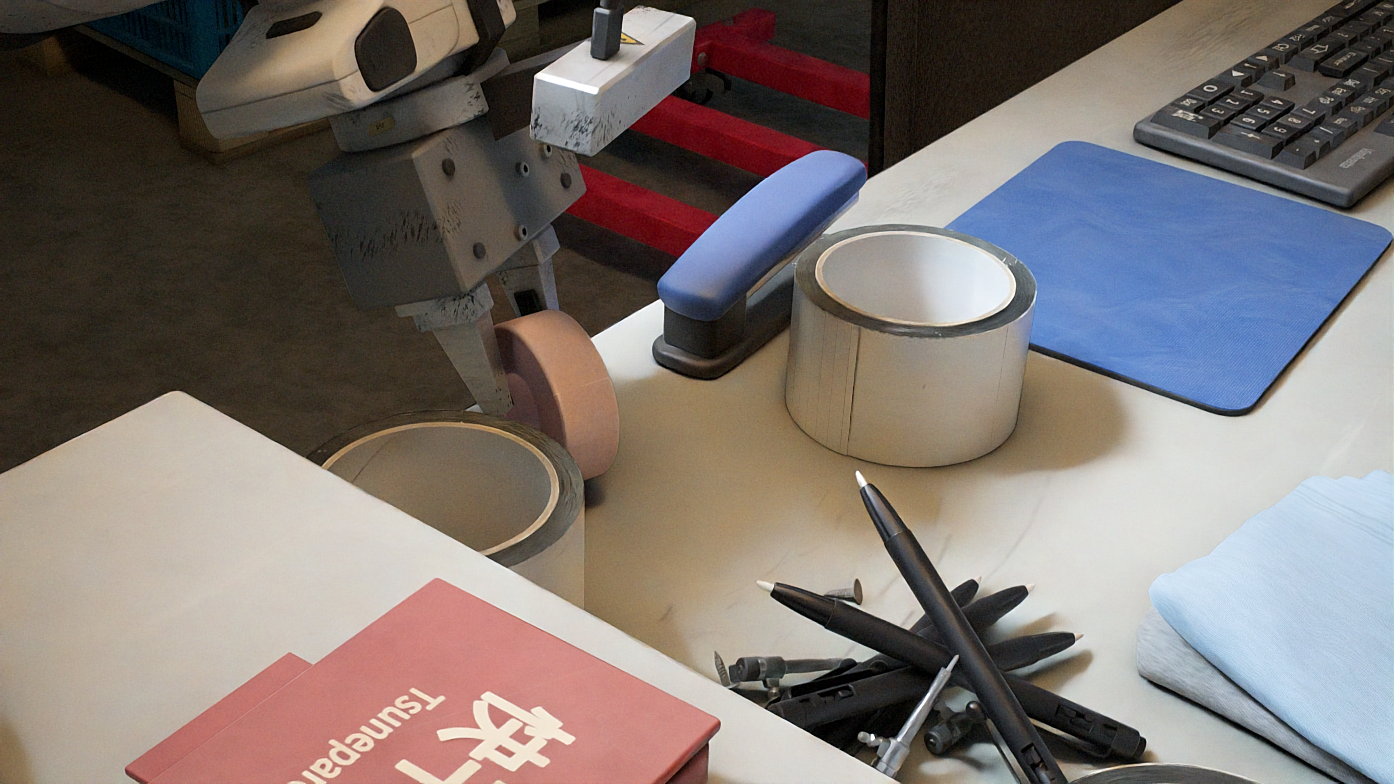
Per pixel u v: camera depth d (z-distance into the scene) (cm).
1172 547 69.8
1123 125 105.4
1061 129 104.6
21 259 243.3
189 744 32.1
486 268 65.7
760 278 79.7
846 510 71.1
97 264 242.9
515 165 68.3
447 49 62.8
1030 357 81.9
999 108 106.9
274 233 252.6
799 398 75.5
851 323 71.3
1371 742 57.1
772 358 81.0
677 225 230.7
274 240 250.8
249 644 36.9
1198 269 89.1
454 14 63.0
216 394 216.1
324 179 64.4
